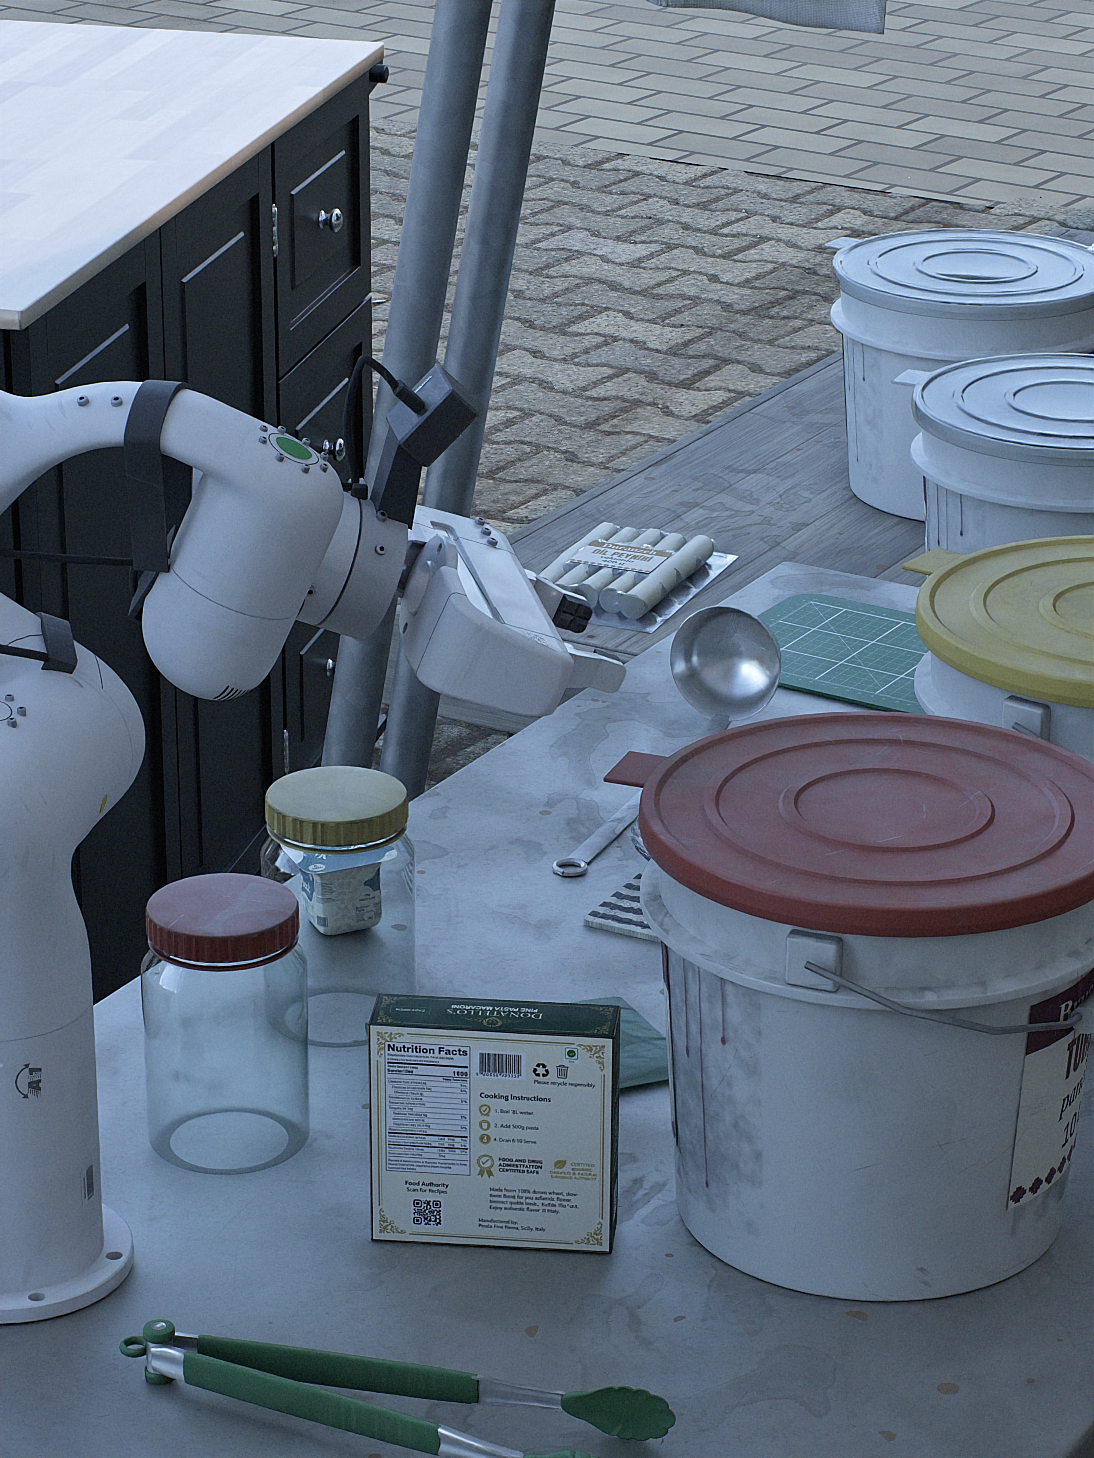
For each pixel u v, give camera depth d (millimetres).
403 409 2053
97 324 3477
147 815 3755
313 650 4254
